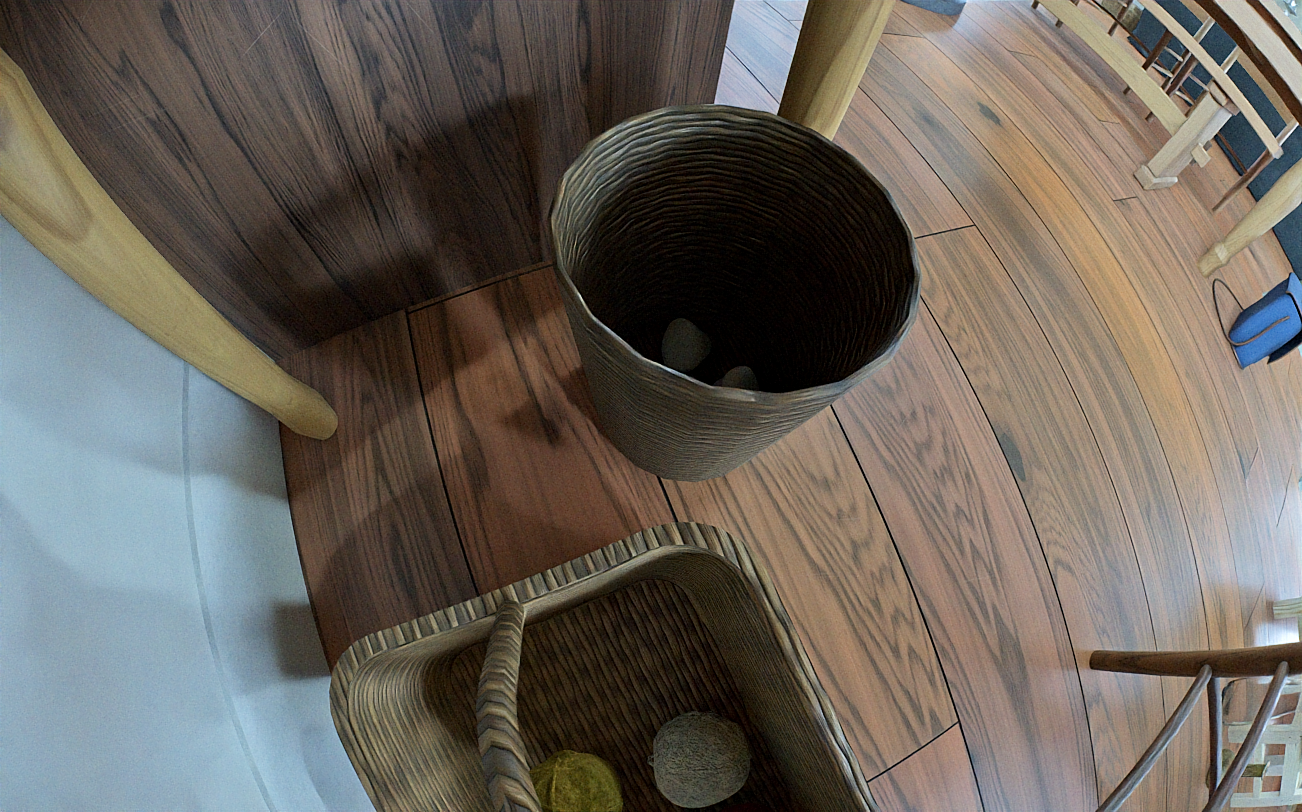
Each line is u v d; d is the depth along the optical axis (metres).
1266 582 0.439
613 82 0.355
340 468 0.449
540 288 0.534
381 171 0.342
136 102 0.159
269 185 0.293
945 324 0.557
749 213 0.376
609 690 0.390
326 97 0.257
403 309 0.515
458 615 0.261
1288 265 1.054
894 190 0.633
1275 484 0.527
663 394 0.245
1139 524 0.479
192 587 0.256
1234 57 0.568
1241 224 0.539
